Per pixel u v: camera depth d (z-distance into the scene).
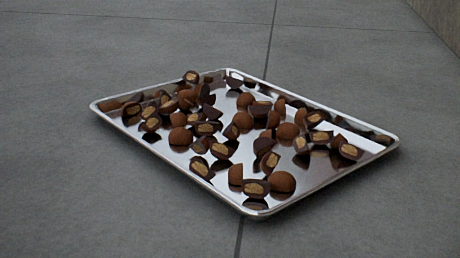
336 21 1.622
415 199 0.711
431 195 0.722
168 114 0.918
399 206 0.693
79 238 0.606
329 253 0.599
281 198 0.698
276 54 1.285
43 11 1.586
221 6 1.749
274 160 0.748
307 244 0.612
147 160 0.779
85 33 1.386
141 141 0.784
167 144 0.826
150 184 0.718
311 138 0.837
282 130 0.859
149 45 1.311
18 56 1.192
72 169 0.746
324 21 1.615
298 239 0.620
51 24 1.454
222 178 0.739
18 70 1.108
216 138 0.852
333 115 0.918
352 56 1.295
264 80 1.113
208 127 0.854
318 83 1.110
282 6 1.787
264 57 1.259
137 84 1.061
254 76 1.133
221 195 0.659
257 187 0.688
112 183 0.717
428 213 0.681
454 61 1.292
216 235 0.621
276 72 1.163
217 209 0.670
